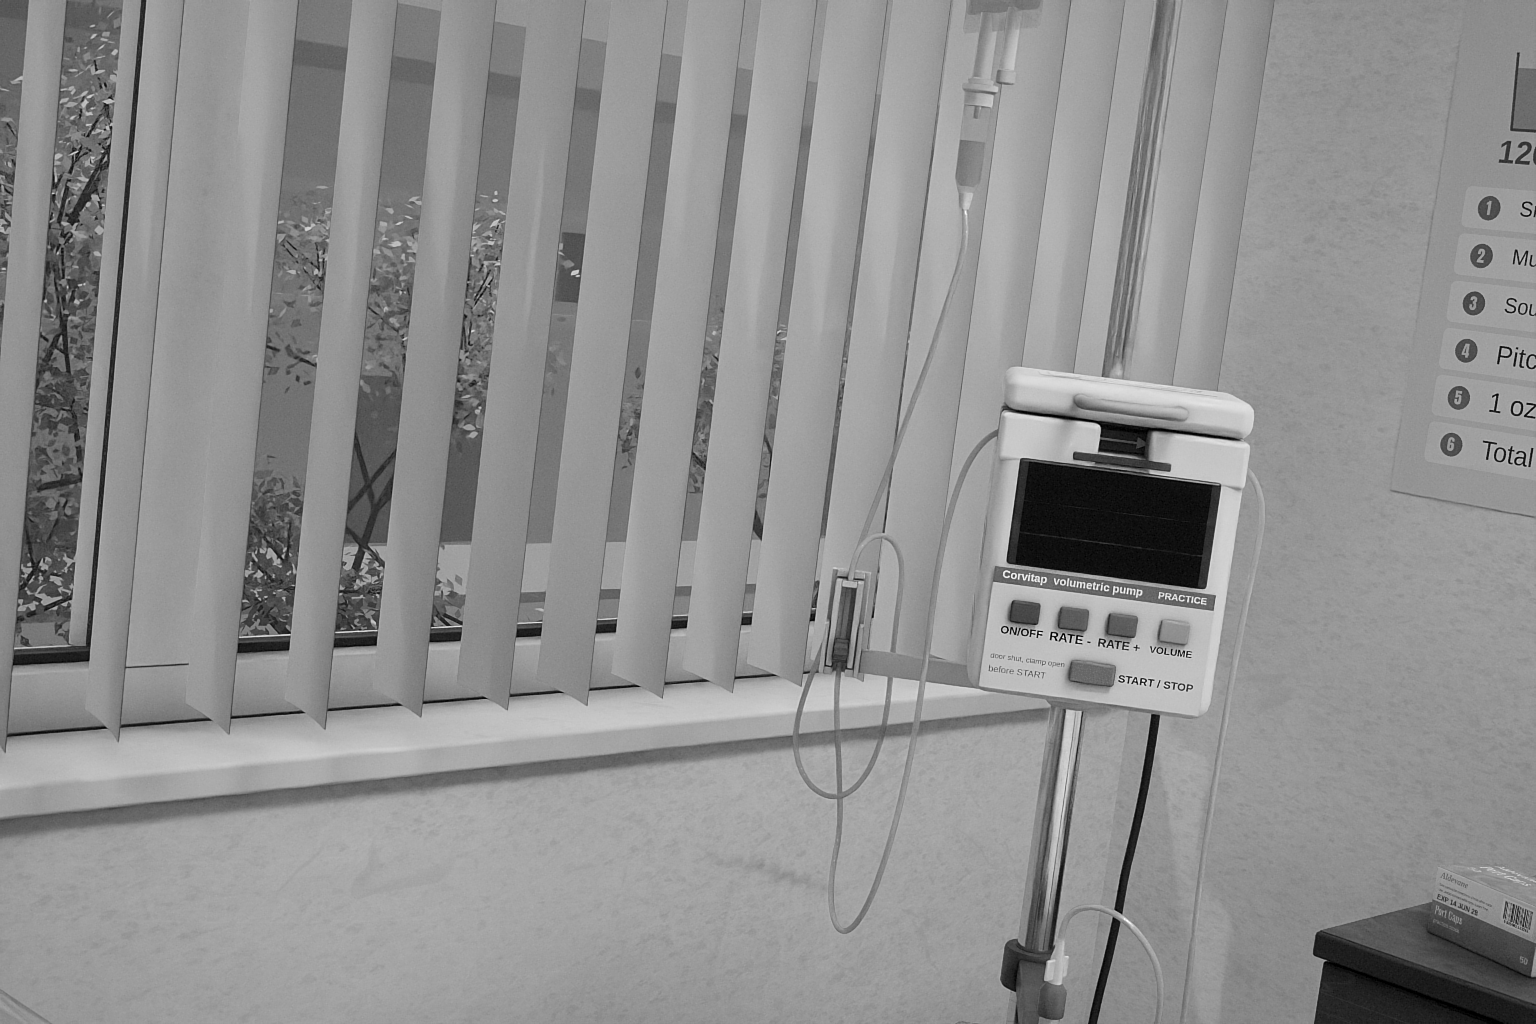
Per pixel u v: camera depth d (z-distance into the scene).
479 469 1.752
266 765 1.656
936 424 2.041
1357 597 2.263
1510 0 2.147
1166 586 1.402
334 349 1.607
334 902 1.744
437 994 1.833
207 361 1.696
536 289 1.688
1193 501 1.393
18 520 1.414
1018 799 2.343
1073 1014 2.482
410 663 1.666
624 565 1.875
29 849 1.552
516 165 1.718
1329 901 2.286
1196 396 1.395
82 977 1.599
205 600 1.580
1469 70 2.176
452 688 1.919
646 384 1.855
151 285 1.456
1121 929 2.464
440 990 1.835
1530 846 2.137
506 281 1.726
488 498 1.741
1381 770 2.245
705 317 1.777
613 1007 1.978
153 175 1.466
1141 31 2.177
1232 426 1.388
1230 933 2.367
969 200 1.500
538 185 1.692
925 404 2.057
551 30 1.682
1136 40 2.182
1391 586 2.237
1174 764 2.415
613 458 1.734
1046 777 1.567
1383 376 2.242
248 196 1.539
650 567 1.842
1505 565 2.154
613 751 1.899
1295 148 2.311
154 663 1.709
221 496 1.563
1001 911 2.356
